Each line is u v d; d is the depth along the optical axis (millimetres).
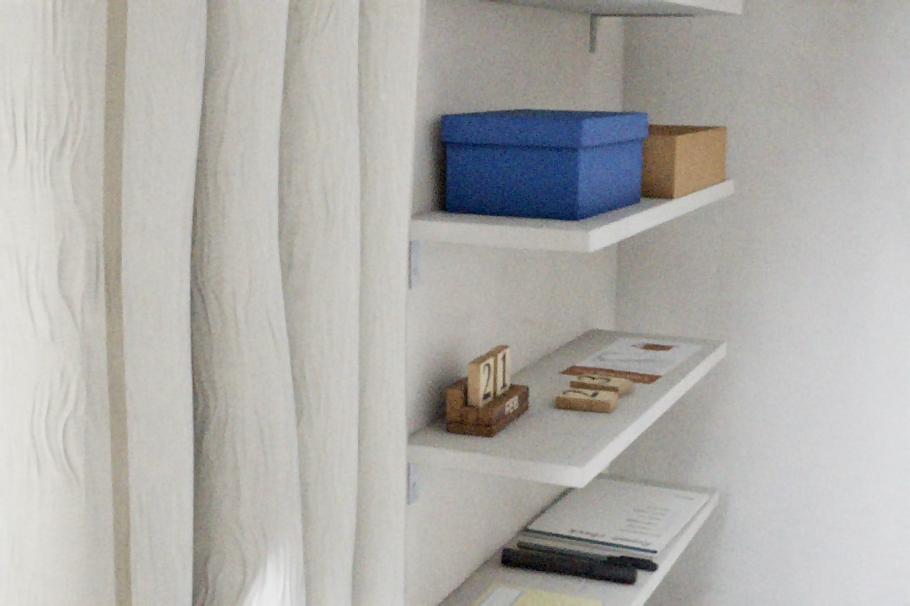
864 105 1535
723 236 1626
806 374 1613
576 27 1464
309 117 643
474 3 1196
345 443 698
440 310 1182
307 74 637
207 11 556
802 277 1596
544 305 1441
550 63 1396
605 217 1110
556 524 1434
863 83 1532
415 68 732
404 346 762
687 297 1657
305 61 635
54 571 536
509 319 1345
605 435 1148
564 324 1510
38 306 520
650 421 1244
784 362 1621
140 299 526
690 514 1470
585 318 1582
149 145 520
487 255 1275
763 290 1617
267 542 614
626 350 1484
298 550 640
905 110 1518
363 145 708
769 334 1623
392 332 741
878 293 1563
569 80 1457
